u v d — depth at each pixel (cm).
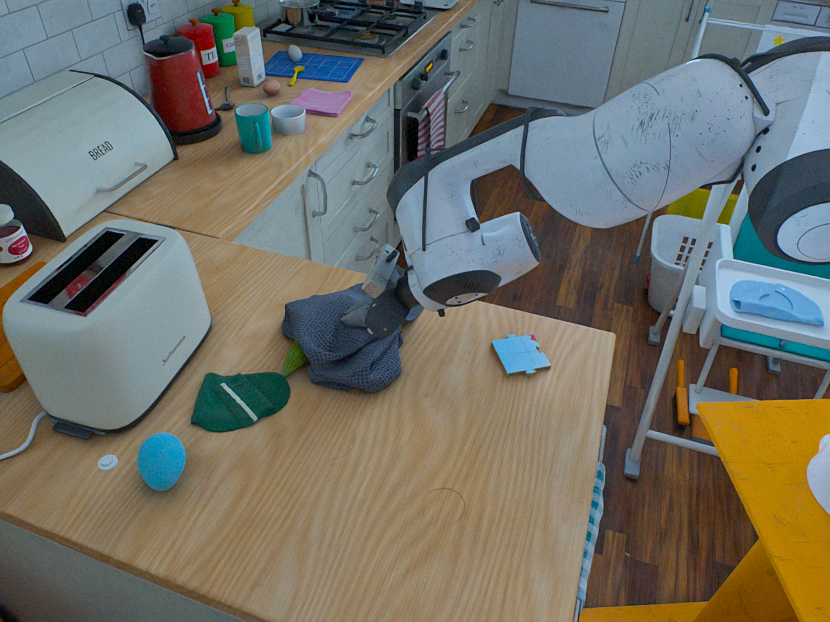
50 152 118.6
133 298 79.9
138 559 71.9
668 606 156.7
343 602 68.9
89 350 75.4
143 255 85.4
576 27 349.6
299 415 89.0
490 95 367.7
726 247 165.5
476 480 81.6
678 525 175.7
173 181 138.5
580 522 77.3
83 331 74.3
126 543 73.3
